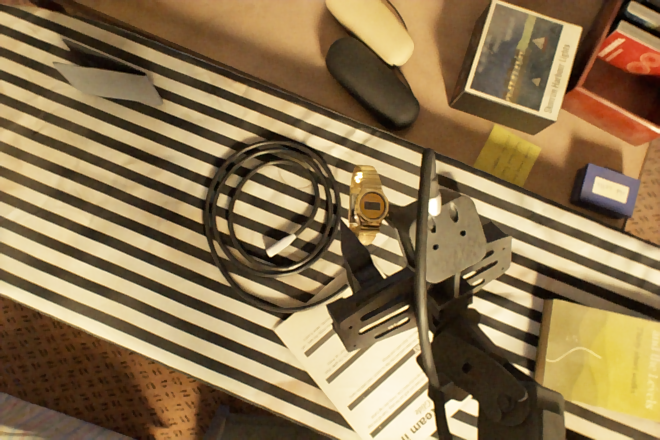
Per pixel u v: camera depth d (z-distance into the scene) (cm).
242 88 72.9
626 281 68.7
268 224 69.6
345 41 76.3
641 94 78.6
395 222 35.0
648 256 69.2
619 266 69.0
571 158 77.3
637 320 65.3
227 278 67.4
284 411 65.4
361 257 43.4
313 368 66.0
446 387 34.7
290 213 69.8
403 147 71.5
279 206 70.0
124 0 81.4
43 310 67.6
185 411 138.7
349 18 77.5
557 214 70.1
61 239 69.0
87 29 74.2
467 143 77.6
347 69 75.7
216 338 66.9
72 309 67.3
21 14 74.6
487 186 70.6
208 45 80.1
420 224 30.0
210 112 72.2
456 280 35.5
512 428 32.7
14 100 72.4
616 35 73.7
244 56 79.8
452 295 37.1
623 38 73.6
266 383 65.9
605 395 63.6
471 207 33.9
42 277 68.0
